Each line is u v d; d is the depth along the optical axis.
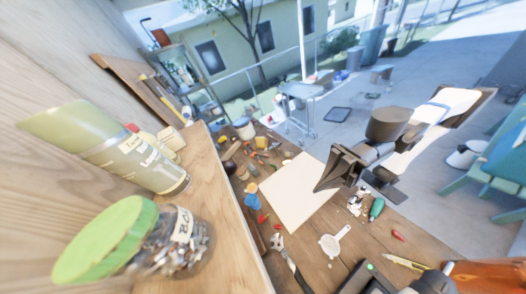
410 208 1.150
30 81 0.205
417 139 0.256
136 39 1.279
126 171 0.190
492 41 2.845
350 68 3.704
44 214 0.139
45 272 0.120
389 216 0.493
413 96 2.250
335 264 0.441
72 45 0.351
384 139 0.236
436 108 0.283
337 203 0.578
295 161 0.750
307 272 0.446
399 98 2.319
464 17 4.598
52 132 0.137
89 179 0.197
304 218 0.518
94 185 0.198
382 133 0.230
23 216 0.127
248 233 0.175
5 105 0.163
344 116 2.389
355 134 1.986
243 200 0.703
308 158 0.738
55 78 0.247
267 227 0.589
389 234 0.457
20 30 0.242
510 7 3.842
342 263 0.438
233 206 0.207
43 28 0.295
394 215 0.491
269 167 0.856
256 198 0.661
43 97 0.208
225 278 0.143
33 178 0.148
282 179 0.684
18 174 0.140
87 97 0.289
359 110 2.396
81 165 0.198
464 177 0.951
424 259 0.395
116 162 0.178
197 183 0.271
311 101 3.213
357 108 2.458
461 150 1.174
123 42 0.807
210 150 0.355
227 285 0.139
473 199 1.076
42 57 0.249
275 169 0.794
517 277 0.230
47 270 0.121
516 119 1.041
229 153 1.040
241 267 0.146
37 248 0.124
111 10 1.057
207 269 0.154
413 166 1.402
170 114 0.688
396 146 0.275
